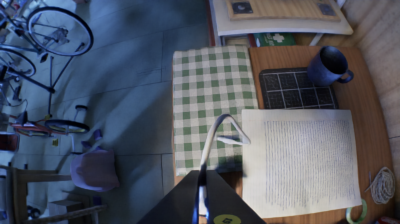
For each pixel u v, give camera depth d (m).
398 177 0.273
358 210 0.288
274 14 0.422
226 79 0.415
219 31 0.442
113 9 1.760
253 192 0.343
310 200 0.319
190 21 1.505
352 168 0.319
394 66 0.276
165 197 0.065
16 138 1.440
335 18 0.400
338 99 0.370
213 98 0.406
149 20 1.587
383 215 0.266
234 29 0.438
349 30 0.400
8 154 1.443
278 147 0.359
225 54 0.425
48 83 1.598
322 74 0.327
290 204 0.324
